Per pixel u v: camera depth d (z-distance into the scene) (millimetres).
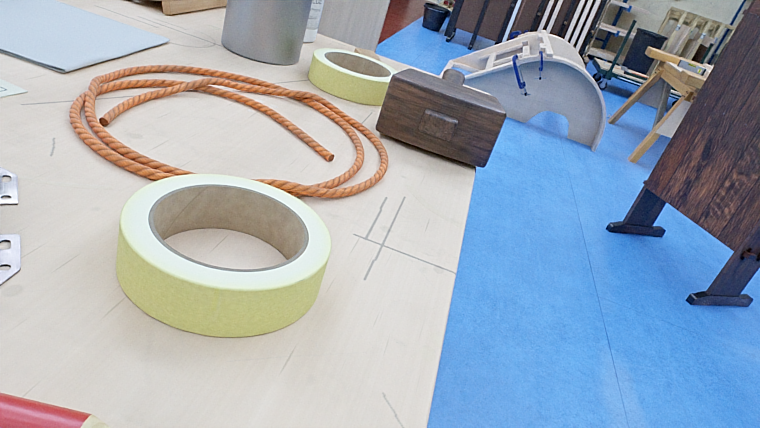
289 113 527
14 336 224
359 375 259
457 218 433
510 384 1495
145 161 362
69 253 275
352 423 234
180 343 245
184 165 384
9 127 362
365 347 277
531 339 1700
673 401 1633
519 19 5730
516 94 3854
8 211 289
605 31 8354
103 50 517
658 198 2599
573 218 2640
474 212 2383
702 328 2065
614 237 2581
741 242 2115
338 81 603
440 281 348
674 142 2427
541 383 1535
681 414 1591
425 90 508
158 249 251
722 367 1870
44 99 410
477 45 6303
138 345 238
